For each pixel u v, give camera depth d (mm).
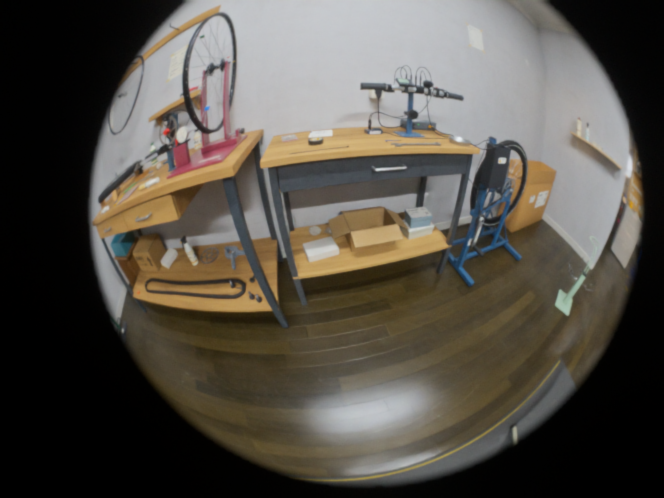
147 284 654
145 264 727
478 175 1104
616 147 488
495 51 1005
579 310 701
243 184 1073
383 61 951
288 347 832
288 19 657
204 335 734
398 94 1078
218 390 455
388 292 1183
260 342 822
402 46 917
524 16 717
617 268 729
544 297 965
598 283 789
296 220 1293
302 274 971
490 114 1297
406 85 761
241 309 783
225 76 514
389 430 447
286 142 844
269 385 609
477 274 1266
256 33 644
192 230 1070
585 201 1147
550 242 1476
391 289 1202
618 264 764
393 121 1157
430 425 443
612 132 487
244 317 935
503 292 1099
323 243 1112
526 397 371
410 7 753
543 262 1266
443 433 377
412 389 653
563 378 300
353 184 1288
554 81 1098
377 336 932
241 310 783
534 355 613
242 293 850
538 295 998
